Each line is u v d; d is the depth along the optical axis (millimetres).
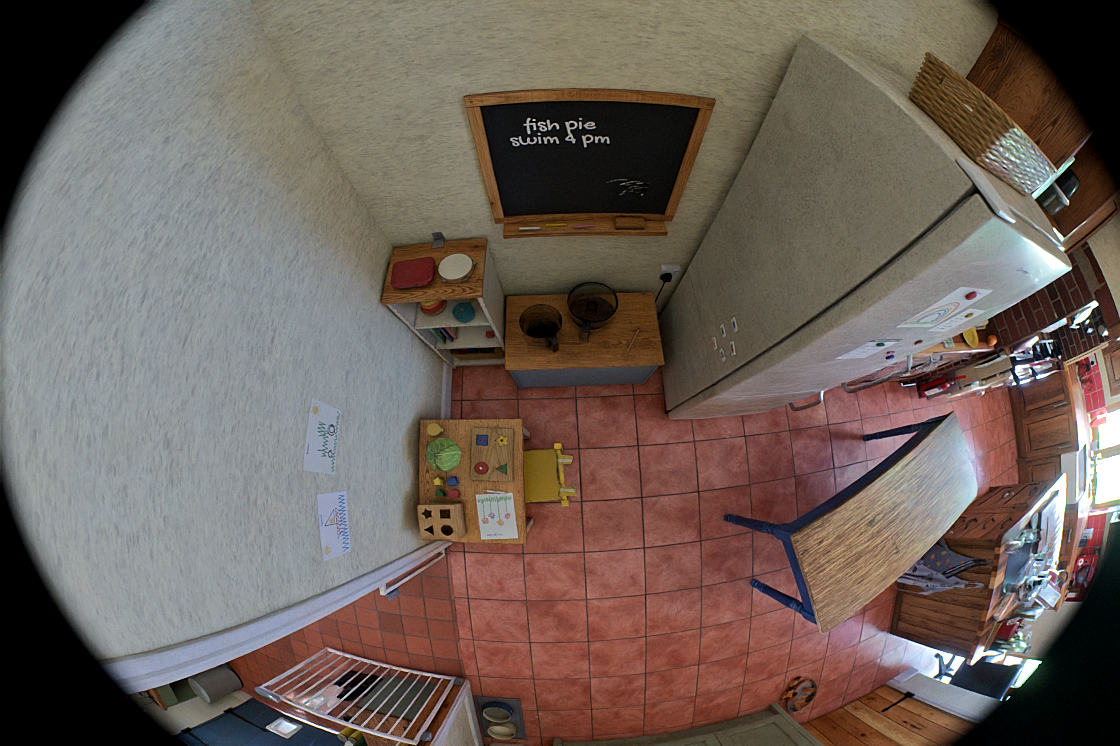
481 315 1471
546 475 1603
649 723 1231
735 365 1097
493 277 1457
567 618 1559
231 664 1120
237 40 276
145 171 239
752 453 1886
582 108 753
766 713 1145
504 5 449
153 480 291
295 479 682
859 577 949
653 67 628
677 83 671
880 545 991
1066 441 1032
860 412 1957
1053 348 1129
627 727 1223
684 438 1925
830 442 1895
